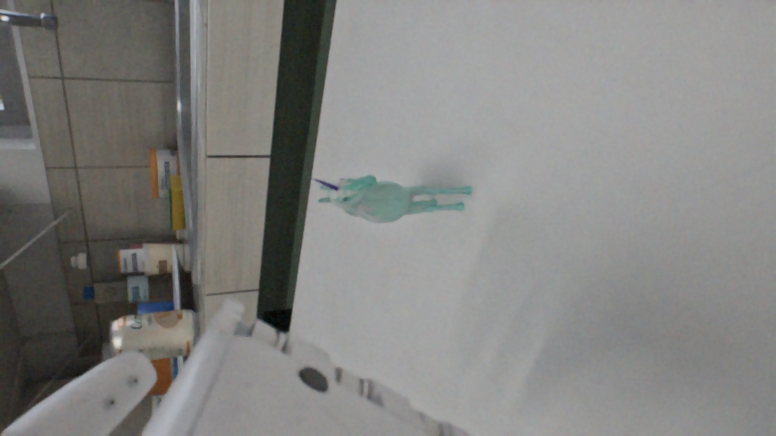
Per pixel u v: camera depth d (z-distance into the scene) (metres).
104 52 1.059
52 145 1.135
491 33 0.253
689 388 0.166
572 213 0.209
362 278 0.430
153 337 0.773
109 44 1.054
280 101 0.607
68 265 1.320
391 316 0.379
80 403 0.110
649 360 0.179
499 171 0.252
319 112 0.631
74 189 1.208
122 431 1.389
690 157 0.162
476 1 0.263
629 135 0.182
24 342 1.420
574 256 0.209
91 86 1.089
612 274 0.192
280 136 0.634
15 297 1.339
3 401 1.226
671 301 0.170
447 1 0.288
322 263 0.534
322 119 0.511
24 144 1.143
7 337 1.284
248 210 0.640
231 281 0.698
